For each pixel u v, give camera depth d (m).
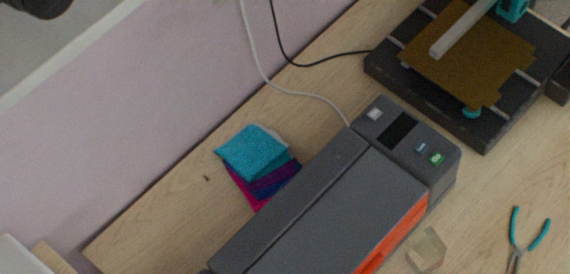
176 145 1.409
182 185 1.399
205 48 1.285
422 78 1.436
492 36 1.429
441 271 1.322
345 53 1.523
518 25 1.491
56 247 1.305
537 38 1.477
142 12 1.099
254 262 1.176
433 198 1.300
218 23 1.269
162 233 1.356
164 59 1.212
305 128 1.452
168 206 1.380
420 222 1.340
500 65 1.399
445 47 1.266
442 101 1.413
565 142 1.436
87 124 1.161
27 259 1.018
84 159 1.210
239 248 1.182
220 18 1.264
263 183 1.383
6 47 0.706
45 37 0.711
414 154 1.255
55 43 0.708
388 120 1.285
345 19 1.568
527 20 1.496
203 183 1.401
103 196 1.322
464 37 1.428
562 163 1.416
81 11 0.724
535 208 1.375
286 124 1.456
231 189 1.395
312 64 1.511
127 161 1.312
